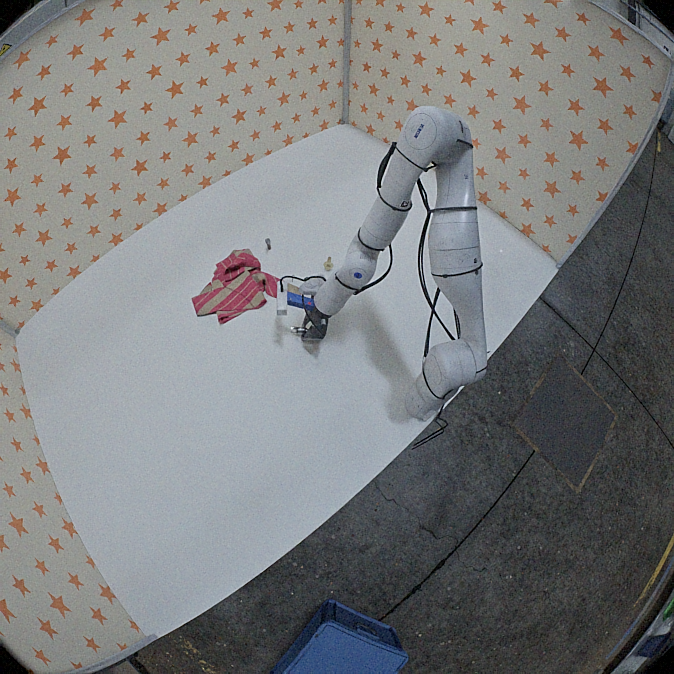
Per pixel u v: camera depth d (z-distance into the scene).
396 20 0.870
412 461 1.555
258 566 0.680
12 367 0.837
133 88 0.736
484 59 0.780
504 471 1.516
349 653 0.900
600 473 1.467
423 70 0.986
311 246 1.110
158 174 1.062
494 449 1.571
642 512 1.310
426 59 0.937
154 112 0.861
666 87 0.324
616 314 1.957
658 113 0.424
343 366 0.918
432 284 1.044
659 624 0.636
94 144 0.783
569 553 1.278
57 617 0.332
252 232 1.143
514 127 0.896
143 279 1.056
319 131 1.459
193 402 0.865
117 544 0.672
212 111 1.018
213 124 1.066
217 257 1.092
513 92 0.800
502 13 0.586
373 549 1.365
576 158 0.789
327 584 1.287
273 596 1.251
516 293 1.036
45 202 0.774
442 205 0.513
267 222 1.165
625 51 0.366
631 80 0.433
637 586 1.057
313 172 1.302
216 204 1.218
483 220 1.190
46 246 0.881
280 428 0.839
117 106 0.745
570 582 1.194
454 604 1.218
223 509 0.741
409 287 1.037
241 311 0.991
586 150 0.740
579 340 1.857
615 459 1.495
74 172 0.794
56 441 0.787
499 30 0.650
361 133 1.459
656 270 2.202
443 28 0.781
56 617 0.329
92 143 0.774
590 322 1.920
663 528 1.216
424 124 0.425
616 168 0.688
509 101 0.837
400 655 0.882
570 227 0.974
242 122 1.147
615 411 1.632
